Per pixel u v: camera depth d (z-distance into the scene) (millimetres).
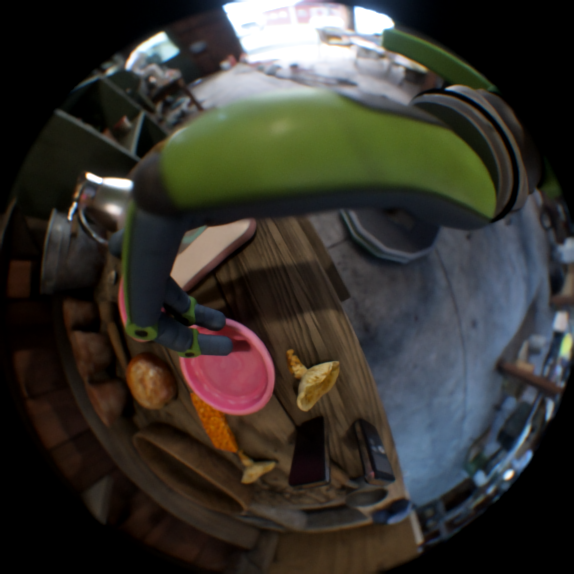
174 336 73
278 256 188
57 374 126
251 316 194
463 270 837
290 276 186
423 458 842
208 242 171
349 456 175
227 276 198
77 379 161
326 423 170
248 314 195
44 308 119
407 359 932
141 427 256
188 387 214
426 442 857
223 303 200
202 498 189
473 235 797
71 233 136
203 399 176
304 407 141
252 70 1089
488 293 775
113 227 184
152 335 61
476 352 800
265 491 201
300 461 117
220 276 200
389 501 151
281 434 192
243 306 195
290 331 187
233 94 1129
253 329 194
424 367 906
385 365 960
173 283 79
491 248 748
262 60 1008
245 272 194
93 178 103
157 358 213
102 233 242
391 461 162
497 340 732
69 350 170
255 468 167
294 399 188
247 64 1111
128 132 257
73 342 167
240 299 196
